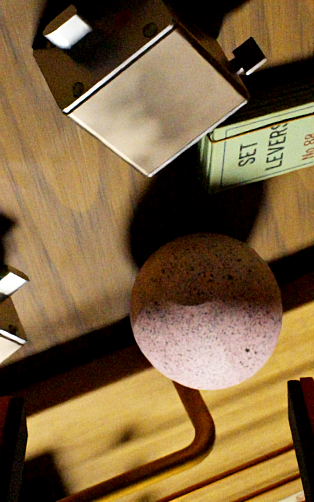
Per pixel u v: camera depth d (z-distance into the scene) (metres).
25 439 0.193
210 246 0.457
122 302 0.507
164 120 0.387
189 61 0.371
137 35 0.362
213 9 0.401
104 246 0.474
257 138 0.439
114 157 0.437
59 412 0.514
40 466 0.542
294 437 0.187
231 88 0.388
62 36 0.361
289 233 0.517
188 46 0.366
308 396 0.187
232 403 0.567
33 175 0.428
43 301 0.486
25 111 0.403
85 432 0.535
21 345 0.448
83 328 0.511
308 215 0.512
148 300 0.456
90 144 0.427
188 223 0.484
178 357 0.456
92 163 0.435
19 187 0.429
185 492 0.556
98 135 0.380
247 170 0.451
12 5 0.367
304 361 0.564
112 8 0.372
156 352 0.461
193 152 0.452
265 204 0.494
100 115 0.374
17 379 0.520
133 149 0.391
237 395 0.563
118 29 0.367
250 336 0.454
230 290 0.448
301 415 0.184
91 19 0.375
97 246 0.472
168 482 0.604
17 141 0.412
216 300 0.446
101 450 0.553
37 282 0.475
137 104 0.376
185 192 0.468
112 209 0.459
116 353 0.521
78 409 0.518
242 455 0.613
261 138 0.440
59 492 0.568
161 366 0.467
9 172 0.422
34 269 0.468
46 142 0.418
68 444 0.537
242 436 0.597
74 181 0.438
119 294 0.502
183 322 0.448
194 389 0.523
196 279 0.447
